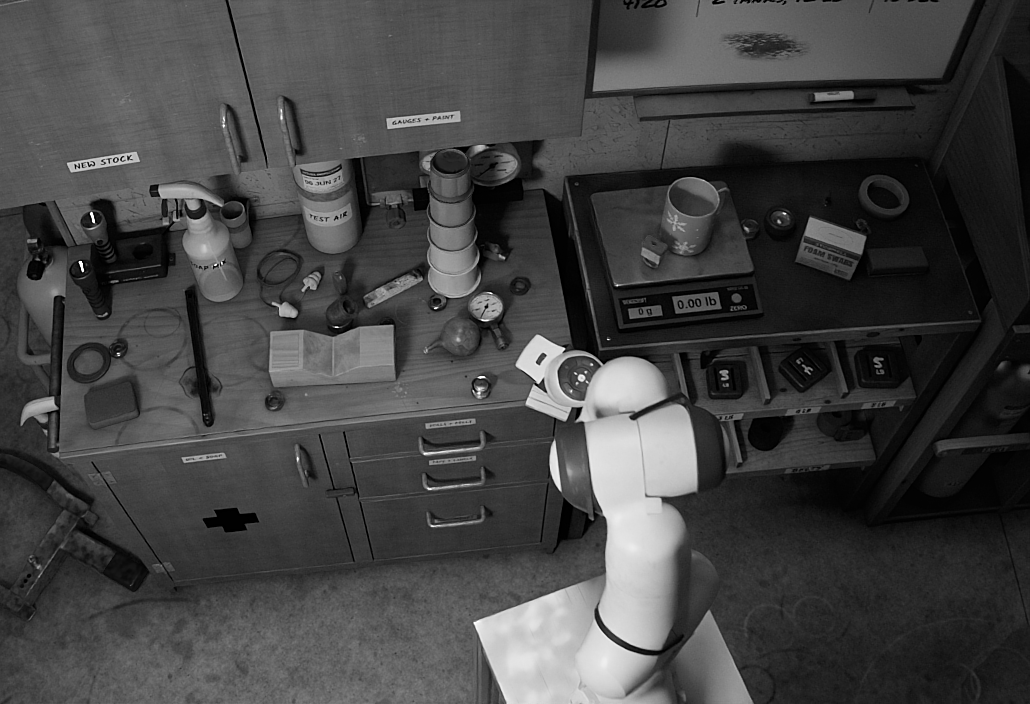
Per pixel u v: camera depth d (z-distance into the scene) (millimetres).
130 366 2292
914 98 2125
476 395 2204
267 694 2977
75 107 1642
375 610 3032
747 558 3001
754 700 2872
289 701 2966
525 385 2209
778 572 2981
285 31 1546
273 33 1547
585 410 1618
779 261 2219
